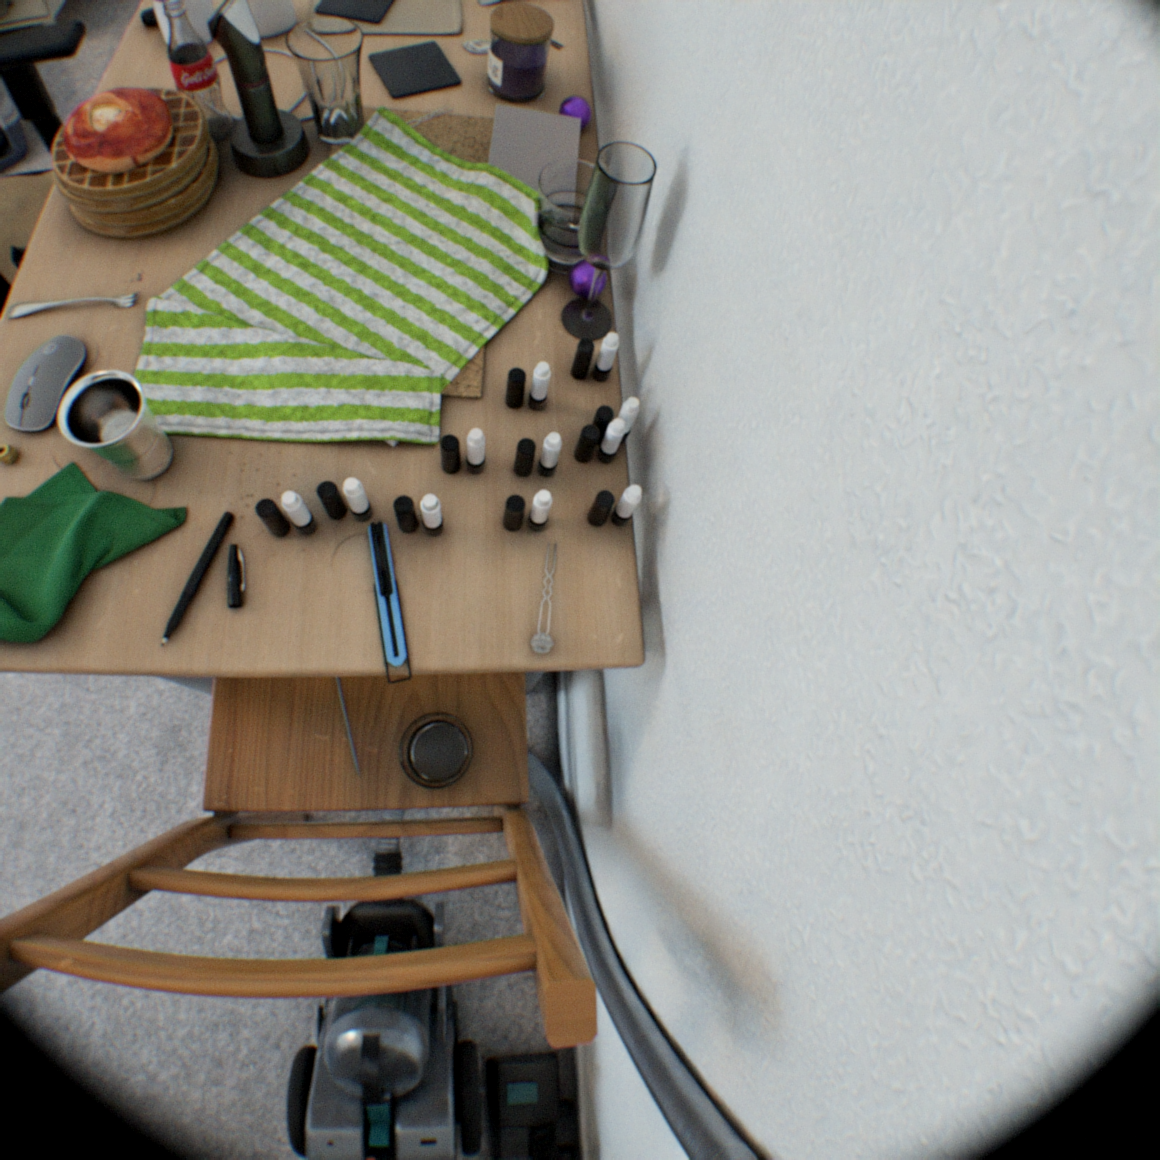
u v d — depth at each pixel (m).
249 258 0.715
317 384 0.652
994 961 0.211
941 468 0.256
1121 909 0.164
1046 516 0.204
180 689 1.212
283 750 0.802
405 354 0.692
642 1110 0.668
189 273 0.697
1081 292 0.188
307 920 1.099
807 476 0.363
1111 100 0.170
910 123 0.268
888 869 0.279
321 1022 0.989
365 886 0.550
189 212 0.722
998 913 0.213
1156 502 0.165
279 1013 1.034
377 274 0.725
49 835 1.076
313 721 0.820
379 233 0.748
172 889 0.524
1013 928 0.205
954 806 0.241
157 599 0.570
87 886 0.465
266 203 0.754
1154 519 0.165
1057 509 0.199
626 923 0.768
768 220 0.411
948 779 0.245
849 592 0.321
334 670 0.573
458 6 0.944
